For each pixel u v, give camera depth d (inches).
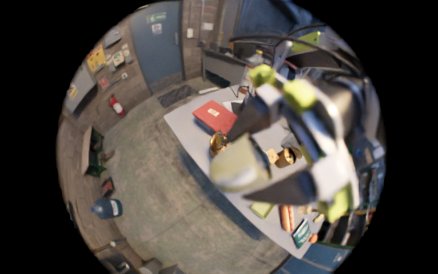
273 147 16.55
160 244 23.80
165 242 25.01
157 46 27.57
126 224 22.78
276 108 2.75
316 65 2.64
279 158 13.92
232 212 35.88
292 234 10.07
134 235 21.56
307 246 8.18
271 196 2.41
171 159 41.31
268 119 3.24
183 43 35.22
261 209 11.75
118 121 44.34
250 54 32.09
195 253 25.17
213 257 25.21
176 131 15.09
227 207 36.56
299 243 8.12
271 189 2.45
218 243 29.01
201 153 14.21
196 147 14.47
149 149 41.25
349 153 38.12
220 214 34.97
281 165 14.02
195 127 15.87
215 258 25.02
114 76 20.33
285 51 3.52
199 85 67.05
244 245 29.30
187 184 38.18
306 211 10.48
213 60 47.37
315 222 10.17
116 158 35.05
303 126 2.20
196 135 15.29
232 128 3.83
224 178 3.26
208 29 31.68
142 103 53.24
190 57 50.13
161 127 47.13
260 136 17.06
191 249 25.91
